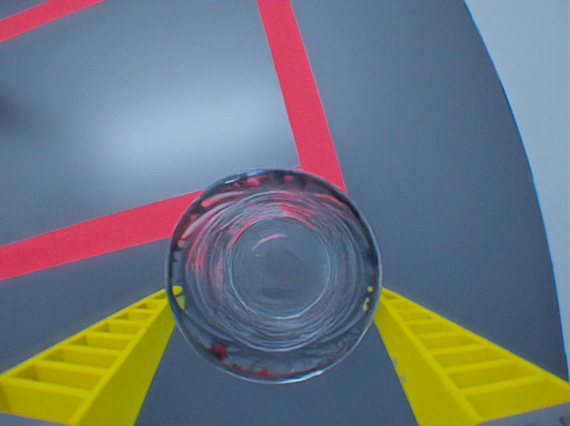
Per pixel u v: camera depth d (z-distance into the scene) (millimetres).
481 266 354
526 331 347
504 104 374
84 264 344
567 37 255
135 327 110
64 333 335
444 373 82
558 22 259
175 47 371
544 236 359
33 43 369
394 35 379
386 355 342
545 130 325
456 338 103
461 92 374
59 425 58
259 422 332
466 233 357
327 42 375
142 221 350
